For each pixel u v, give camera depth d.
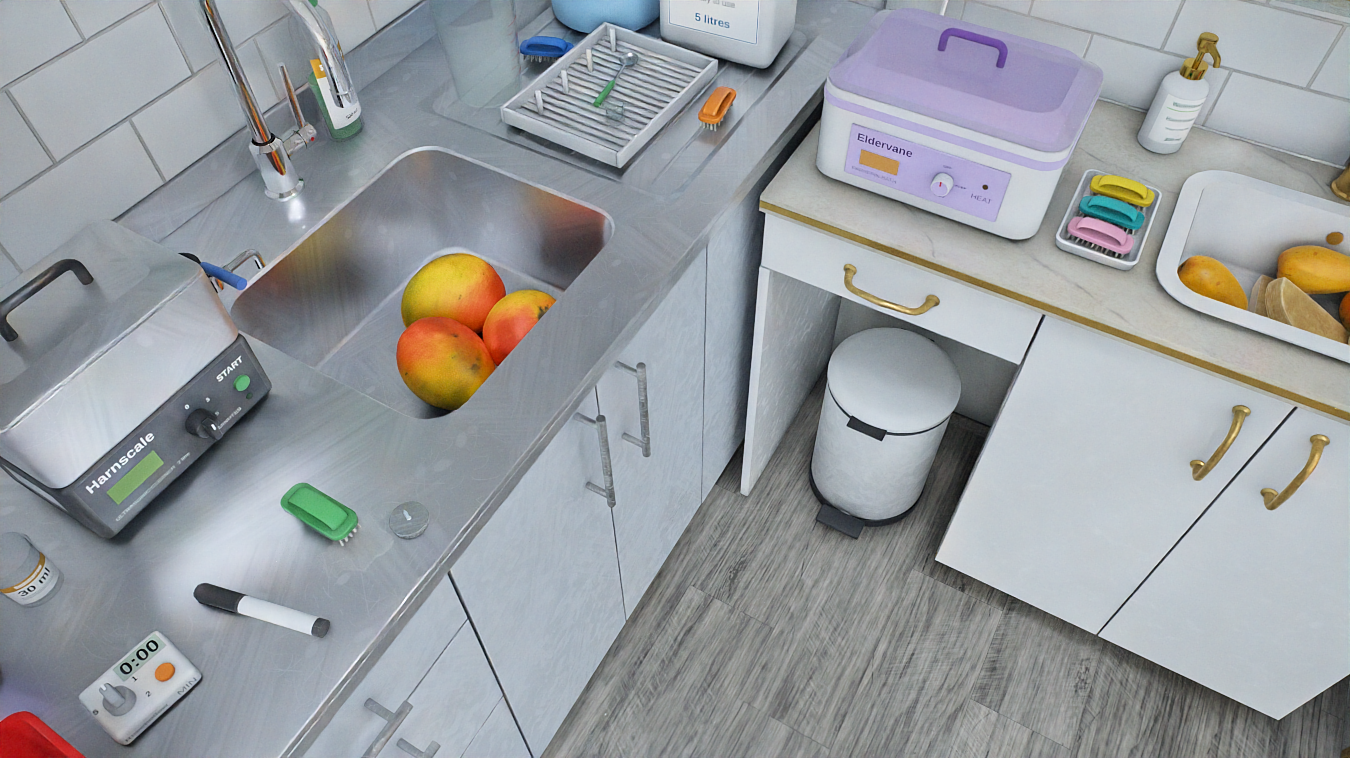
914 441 1.695
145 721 0.792
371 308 1.354
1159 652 1.626
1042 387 1.325
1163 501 1.361
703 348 1.466
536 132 1.315
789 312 1.670
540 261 1.367
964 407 2.097
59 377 0.793
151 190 1.156
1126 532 1.450
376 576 0.892
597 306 1.114
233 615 0.868
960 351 1.980
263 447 0.988
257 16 1.193
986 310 1.277
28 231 1.040
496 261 1.421
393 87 1.402
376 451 0.984
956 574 1.867
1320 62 1.266
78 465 0.838
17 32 0.950
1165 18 1.326
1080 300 1.183
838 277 1.378
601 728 1.680
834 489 1.894
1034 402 1.354
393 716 0.920
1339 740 1.658
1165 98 1.312
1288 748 1.650
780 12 1.377
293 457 0.980
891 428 1.658
